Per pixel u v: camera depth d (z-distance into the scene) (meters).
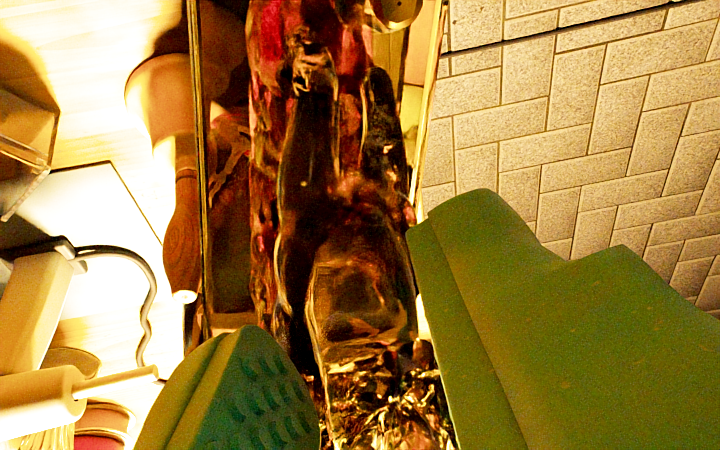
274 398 0.074
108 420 0.750
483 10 1.364
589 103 1.590
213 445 0.057
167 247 0.373
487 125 1.597
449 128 1.588
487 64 1.465
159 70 0.431
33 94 0.445
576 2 1.385
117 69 0.438
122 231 0.546
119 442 0.755
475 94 1.523
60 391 0.459
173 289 0.362
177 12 0.413
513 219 0.063
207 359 0.074
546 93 1.548
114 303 0.615
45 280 0.525
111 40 0.422
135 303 0.620
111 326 0.646
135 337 0.666
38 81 0.438
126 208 0.527
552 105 1.580
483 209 0.066
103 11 0.408
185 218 0.384
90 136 0.475
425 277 0.059
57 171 0.493
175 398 0.067
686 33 1.480
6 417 0.457
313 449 0.078
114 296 0.608
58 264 0.539
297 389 0.082
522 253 0.052
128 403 0.759
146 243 0.560
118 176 0.502
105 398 0.744
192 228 0.380
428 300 0.054
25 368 0.491
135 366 0.705
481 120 1.583
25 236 0.537
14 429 0.461
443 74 1.469
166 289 0.610
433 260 0.062
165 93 0.430
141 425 0.802
